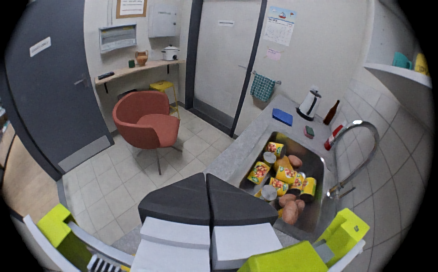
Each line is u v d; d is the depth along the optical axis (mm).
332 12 450
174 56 1527
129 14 881
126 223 784
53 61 398
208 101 2124
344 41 524
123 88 1395
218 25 1358
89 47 751
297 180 542
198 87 2123
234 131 1840
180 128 1937
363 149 308
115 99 1365
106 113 1330
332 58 687
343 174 395
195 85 2146
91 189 895
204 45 1651
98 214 729
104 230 633
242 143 573
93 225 613
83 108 911
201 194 54
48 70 385
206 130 1982
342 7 344
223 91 1836
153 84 1588
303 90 1017
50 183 609
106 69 1071
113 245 172
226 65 1605
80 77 746
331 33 576
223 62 1610
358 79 492
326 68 771
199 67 1907
